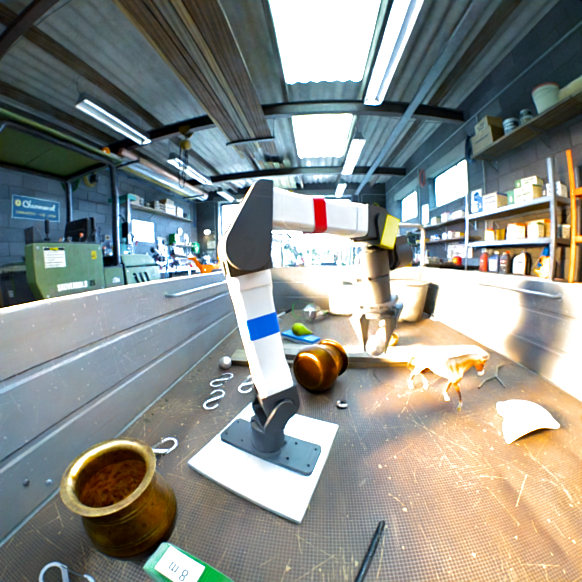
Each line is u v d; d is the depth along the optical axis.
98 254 1.571
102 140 2.783
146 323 0.509
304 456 0.341
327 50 1.768
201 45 1.138
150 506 0.181
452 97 2.187
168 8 0.768
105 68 1.549
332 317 1.365
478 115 1.976
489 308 0.769
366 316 0.410
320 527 0.226
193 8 0.811
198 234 7.232
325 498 0.273
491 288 0.757
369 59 1.776
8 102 1.319
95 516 0.128
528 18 0.680
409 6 0.866
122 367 0.417
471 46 1.249
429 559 0.155
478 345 0.789
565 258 1.204
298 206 0.308
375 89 1.880
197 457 0.339
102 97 1.984
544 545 0.105
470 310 0.902
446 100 2.284
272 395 0.326
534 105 1.156
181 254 6.363
